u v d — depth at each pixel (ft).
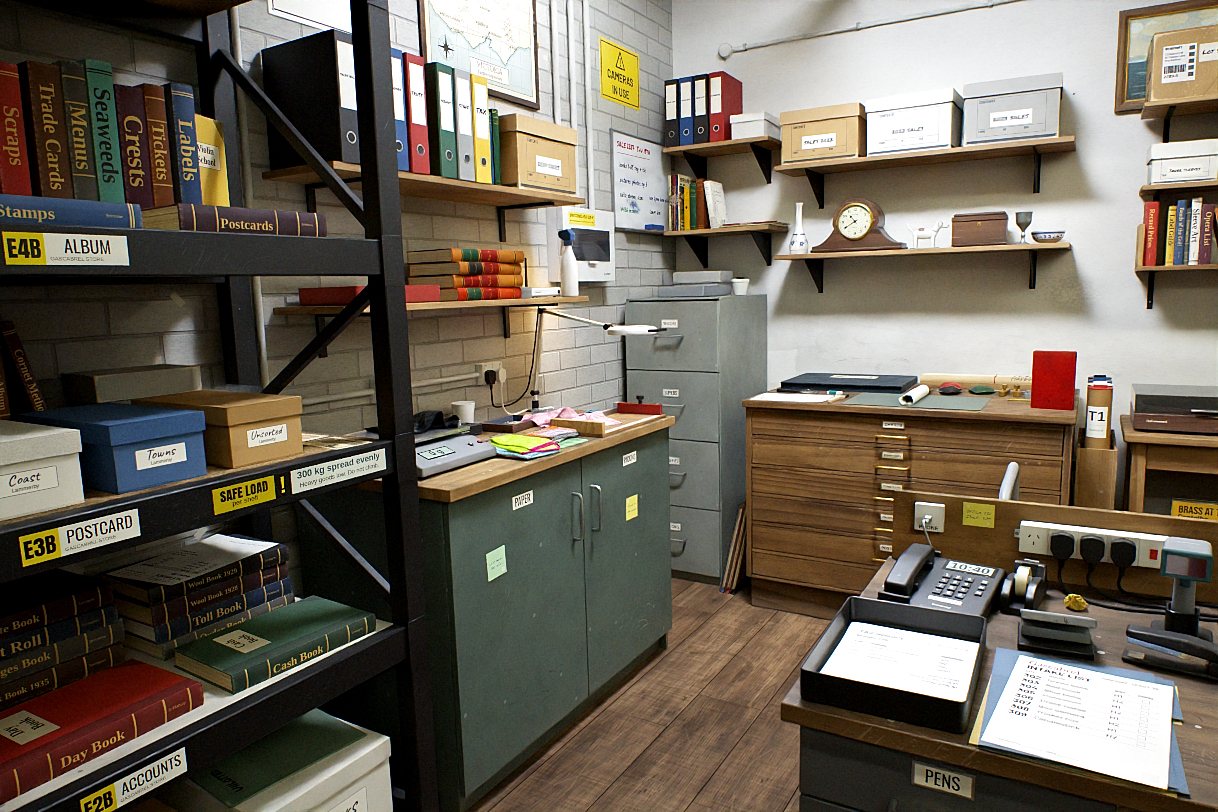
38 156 4.622
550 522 7.571
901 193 11.928
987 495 9.413
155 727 4.587
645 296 13.090
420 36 8.486
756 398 10.878
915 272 11.980
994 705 3.793
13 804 3.902
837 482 10.324
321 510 7.137
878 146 11.207
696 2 13.143
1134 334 10.659
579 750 7.845
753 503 10.968
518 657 7.241
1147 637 4.158
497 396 9.951
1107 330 10.813
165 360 6.343
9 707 4.658
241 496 4.712
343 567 7.089
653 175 13.017
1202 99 9.144
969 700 3.677
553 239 10.602
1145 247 9.931
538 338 10.023
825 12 12.125
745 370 12.438
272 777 5.486
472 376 9.429
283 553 6.246
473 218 9.401
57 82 4.682
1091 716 3.662
